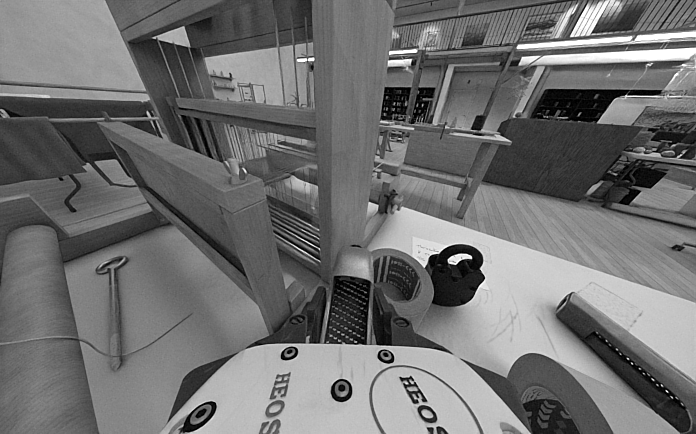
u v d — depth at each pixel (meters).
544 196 2.518
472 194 1.693
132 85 4.772
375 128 0.233
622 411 0.116
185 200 0.235
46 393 0.129
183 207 0.260
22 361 0.141
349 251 0.140
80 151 1.221
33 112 1.048
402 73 8.763
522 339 0.256
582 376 0.138
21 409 0.120
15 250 0.235
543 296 0.321
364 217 0.312
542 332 0.267
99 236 0.345
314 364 0.058
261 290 0.165
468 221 1.810
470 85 8.355
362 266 0.127
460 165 3.060
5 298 0.184
